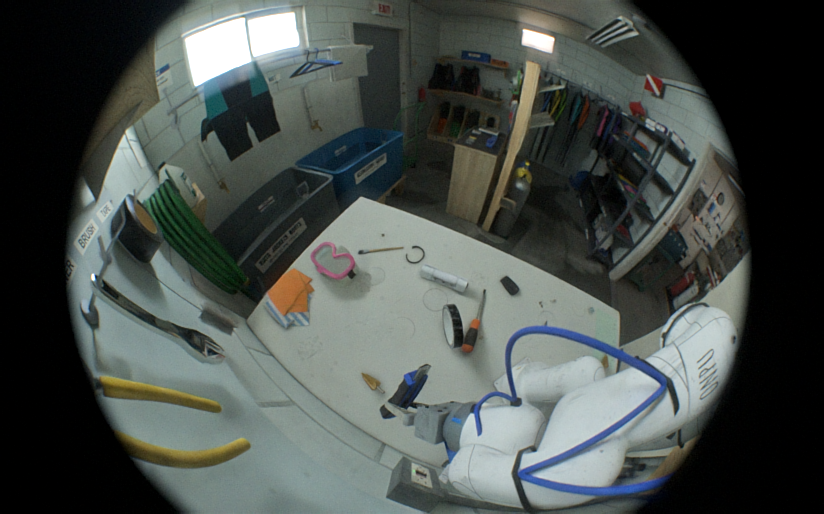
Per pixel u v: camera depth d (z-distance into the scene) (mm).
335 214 1414
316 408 341
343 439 268
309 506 58
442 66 2234
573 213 2161
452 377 436
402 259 647
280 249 1067
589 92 1401
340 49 834
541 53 1387
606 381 85
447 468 156
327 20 714
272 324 510
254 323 507
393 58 1693
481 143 1460
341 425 331
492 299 558
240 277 572
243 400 158
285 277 583
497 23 1287
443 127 3302
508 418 143
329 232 724
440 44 2035
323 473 122
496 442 119
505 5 707
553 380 248
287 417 224
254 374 276
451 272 615
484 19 1312
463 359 462
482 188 1629
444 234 707
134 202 84
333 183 1370
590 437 52
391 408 266
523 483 56
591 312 493
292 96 1058
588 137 1987
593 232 1794
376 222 747
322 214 1287
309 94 1173
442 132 3385
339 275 553
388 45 1478
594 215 1919
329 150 1674
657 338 534
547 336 475
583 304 521
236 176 1026
